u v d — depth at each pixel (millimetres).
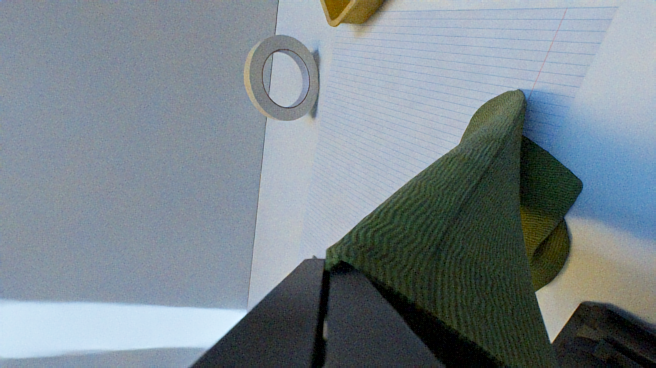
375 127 373
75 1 368
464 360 101
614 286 213
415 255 99
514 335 91
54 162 419
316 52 449
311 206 501
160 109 473
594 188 216
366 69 374
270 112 409
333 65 422
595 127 212
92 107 420
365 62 375
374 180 383
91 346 563
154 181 511
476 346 80
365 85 378
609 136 207
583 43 213
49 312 494
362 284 68
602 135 210
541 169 231
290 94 516
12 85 364
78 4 371
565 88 223
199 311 689
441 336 105
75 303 513
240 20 491
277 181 584
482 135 161
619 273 210
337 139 431
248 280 745
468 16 272
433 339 103
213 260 655
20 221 422
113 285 541
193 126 514
